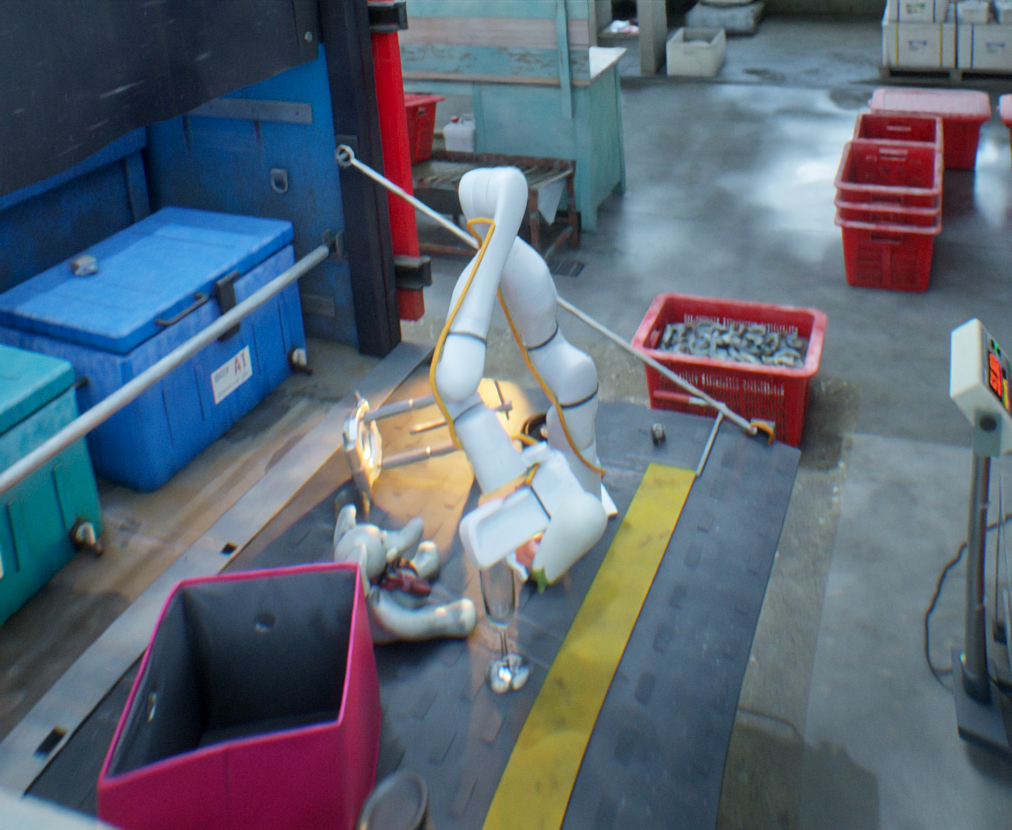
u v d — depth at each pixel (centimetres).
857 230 406.8
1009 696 212.2
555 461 150.6
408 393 231.7
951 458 299.0
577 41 466.5
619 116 523.8
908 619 239.2
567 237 483.5
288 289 241.1
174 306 205.0
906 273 403.7
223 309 215.6
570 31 466.9
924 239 396.8
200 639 138.7
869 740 210.3
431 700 145.8
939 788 202.6
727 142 604.5
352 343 255.4
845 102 668.3
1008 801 202.0
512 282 171.5
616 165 521.3
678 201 518.6
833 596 248.6
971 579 206.0
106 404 178.9
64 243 243.8
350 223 242.8
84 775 141.9
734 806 199.1
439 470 202.5
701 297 351.6
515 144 495.0
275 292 224.9
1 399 168.3
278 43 218.4
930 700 218.3
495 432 146.5
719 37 772.0
